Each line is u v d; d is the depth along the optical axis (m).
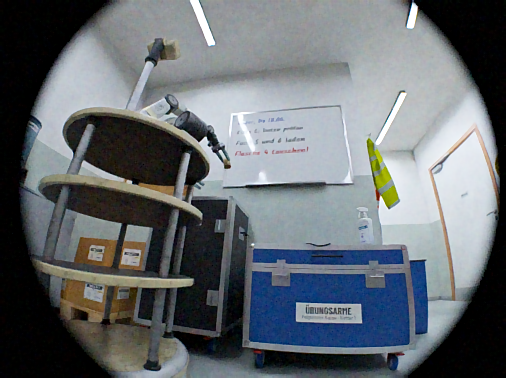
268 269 1.041
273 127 2.160
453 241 2.736
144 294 1.187
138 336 0.697
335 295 0.942
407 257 0.939
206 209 1.335
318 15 1.877
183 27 2.035
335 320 0.900
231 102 2.424
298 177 1.894
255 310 0.980
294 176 1.905
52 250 0.438
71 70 1.668
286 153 2.013
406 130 3.407
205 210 1.334
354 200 1.734
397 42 2.025
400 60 2.227
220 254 1.210
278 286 1.004
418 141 3.661
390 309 0.872
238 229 1.458
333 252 1.018
